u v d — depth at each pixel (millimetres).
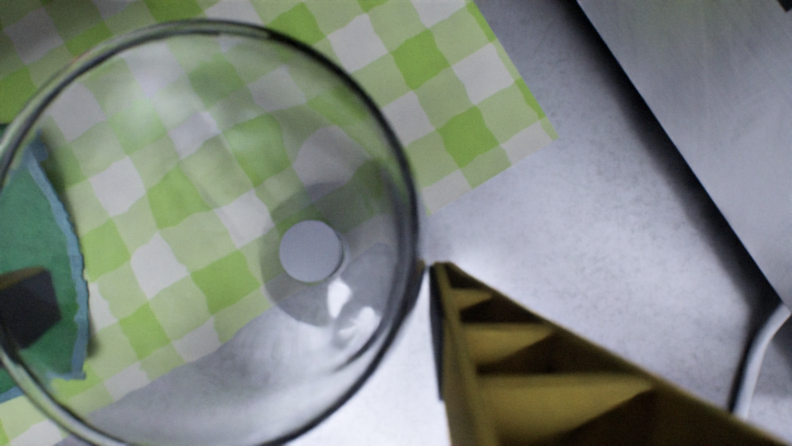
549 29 258
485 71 256
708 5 176
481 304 87
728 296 244
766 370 240
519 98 254
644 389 58
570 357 70
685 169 250
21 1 265
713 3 173
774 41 161
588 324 244
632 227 248
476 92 255
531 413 59
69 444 246
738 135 196
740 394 235
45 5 265
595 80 255
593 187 250
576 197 250
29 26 264
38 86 261
